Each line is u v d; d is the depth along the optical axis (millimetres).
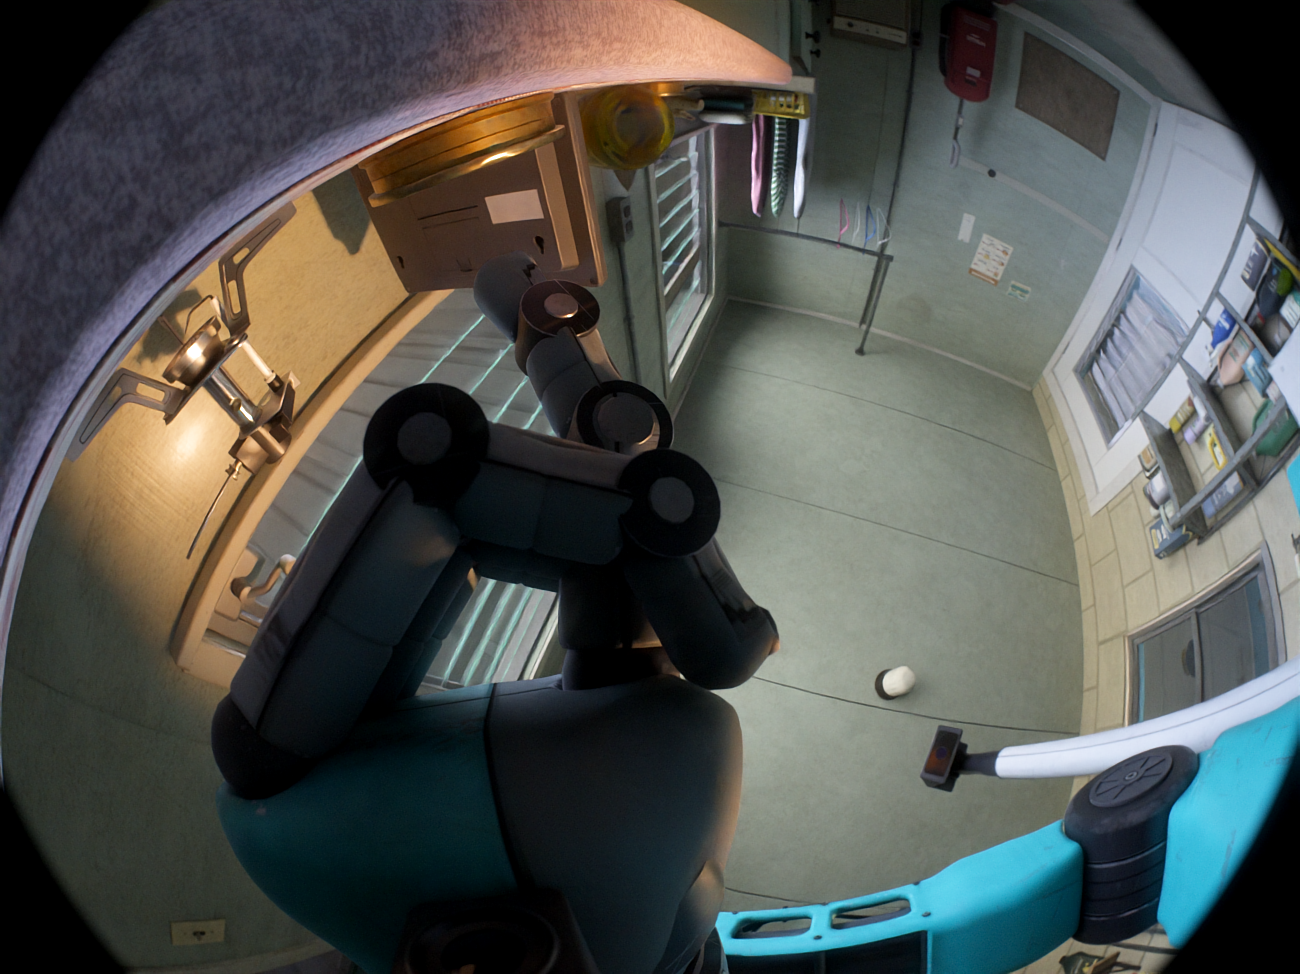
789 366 2045
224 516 262
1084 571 1152
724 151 1541
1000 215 1180
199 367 97
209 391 111
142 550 167
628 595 58
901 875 775
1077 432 1333
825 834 929
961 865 142
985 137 896
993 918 78
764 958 143
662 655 59
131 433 144
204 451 228
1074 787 692
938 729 498
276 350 281
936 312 1865
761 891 850
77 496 91
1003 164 949
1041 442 1629
